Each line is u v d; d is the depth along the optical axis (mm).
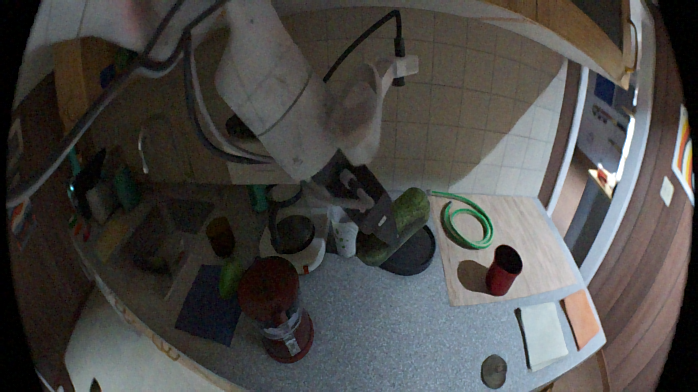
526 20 244
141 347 987
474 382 315
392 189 797
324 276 543
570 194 2150
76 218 678
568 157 590
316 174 207
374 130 152
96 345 750
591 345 239
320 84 172
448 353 374
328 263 573
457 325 416
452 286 491
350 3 452
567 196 2124
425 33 535
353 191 191
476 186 742
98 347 752
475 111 616
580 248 1166
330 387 347
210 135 777
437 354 377
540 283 437
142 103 723
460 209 676
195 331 402
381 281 524
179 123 763
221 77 129
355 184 190
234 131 377
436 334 409
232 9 100
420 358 376
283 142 166
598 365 567
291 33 578
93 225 661
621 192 619
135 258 646
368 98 160
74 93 359
